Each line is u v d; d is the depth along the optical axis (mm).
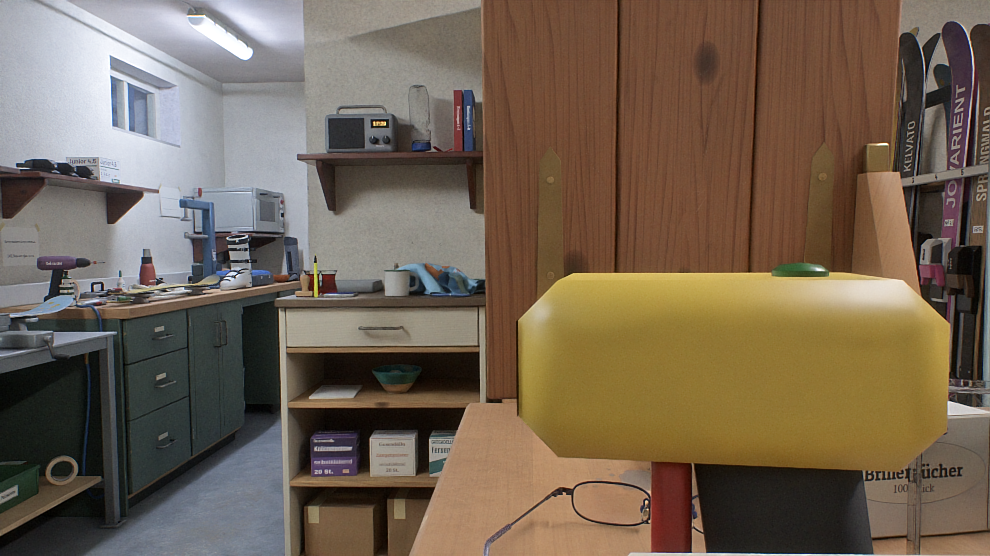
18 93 3313
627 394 171
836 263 775
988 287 1830
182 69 4890
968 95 2141
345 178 2814
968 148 2167
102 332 2981
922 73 2414
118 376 3083
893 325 160
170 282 4577
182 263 4871
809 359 163
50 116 3534
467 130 2613
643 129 762
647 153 766
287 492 2427
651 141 764
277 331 5002
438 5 2763
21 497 2682
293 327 2394
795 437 165
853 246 766
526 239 785
